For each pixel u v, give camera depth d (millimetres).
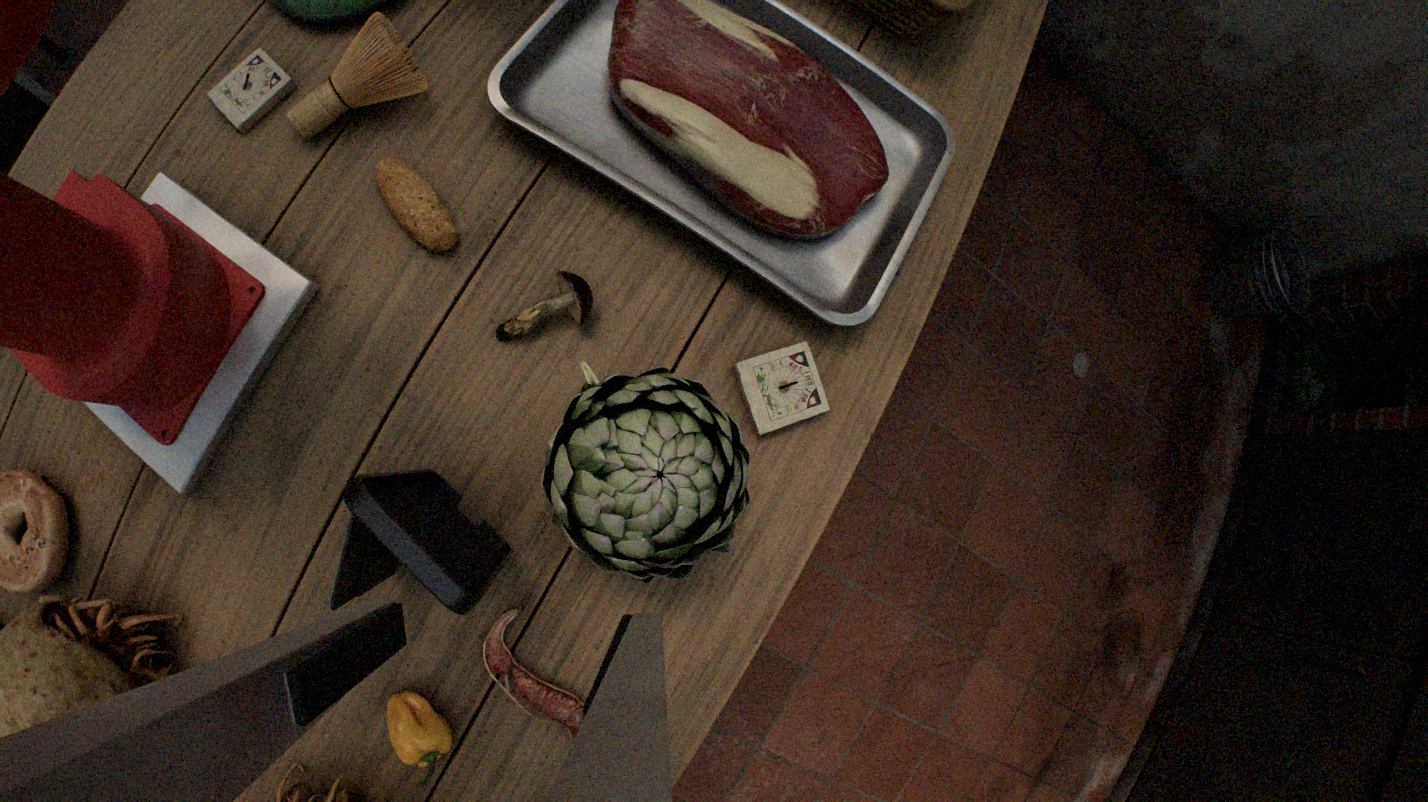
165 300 273
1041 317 1276
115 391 272
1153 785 1158
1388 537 826
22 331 203
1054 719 1249
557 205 394
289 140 372
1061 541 1262
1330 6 654
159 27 358
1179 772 1109
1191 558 1326
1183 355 1344
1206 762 1052
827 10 426
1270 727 936
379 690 368
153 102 358
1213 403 1357
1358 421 1002
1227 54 945
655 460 266
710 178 377
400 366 378
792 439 407
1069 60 1291
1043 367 1271
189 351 308
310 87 375
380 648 95
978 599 1227
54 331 221
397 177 358
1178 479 1325
